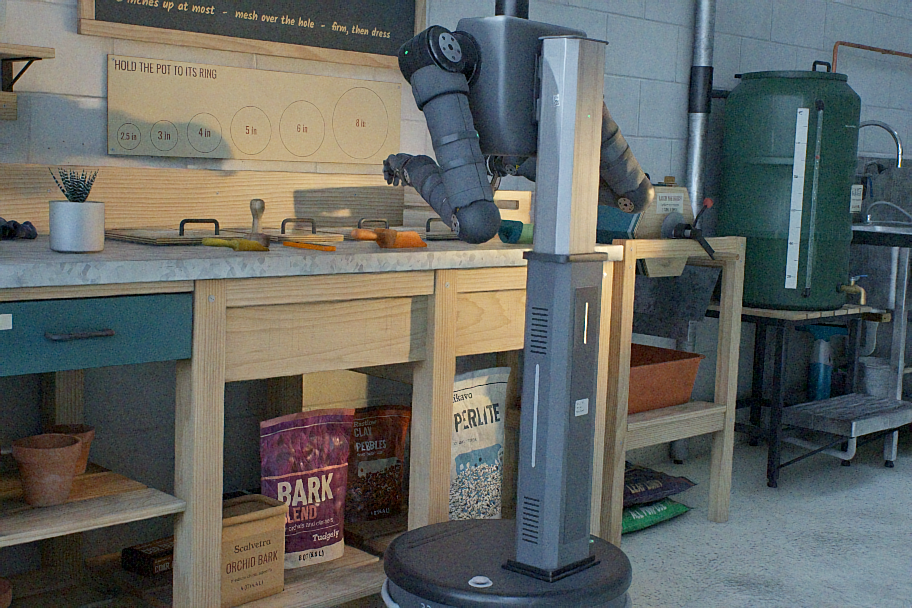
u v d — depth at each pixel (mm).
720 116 4634
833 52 5076
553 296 2399
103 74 2869
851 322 4610
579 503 2498
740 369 4921
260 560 2622
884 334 5315
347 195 3384
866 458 4809
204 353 2345
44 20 2758
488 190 2322
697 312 3761
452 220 2337
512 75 2382
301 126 3267
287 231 2938
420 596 2426
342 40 3330
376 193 3456
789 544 3644
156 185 2968
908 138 5704
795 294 4311
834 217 4313
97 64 2856
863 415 4227
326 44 3294
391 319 2706
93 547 2984
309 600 2642
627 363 3412
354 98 3382
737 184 4387
